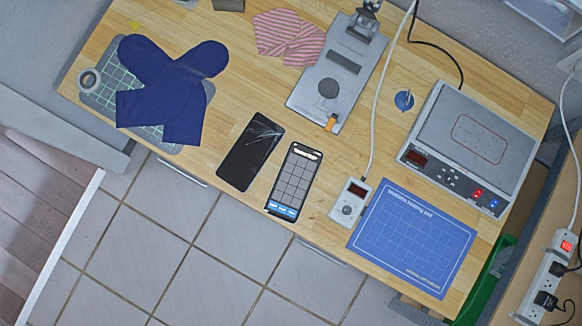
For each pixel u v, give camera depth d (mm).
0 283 2011
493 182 1132
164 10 1247
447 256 1177
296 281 2020
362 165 1205
